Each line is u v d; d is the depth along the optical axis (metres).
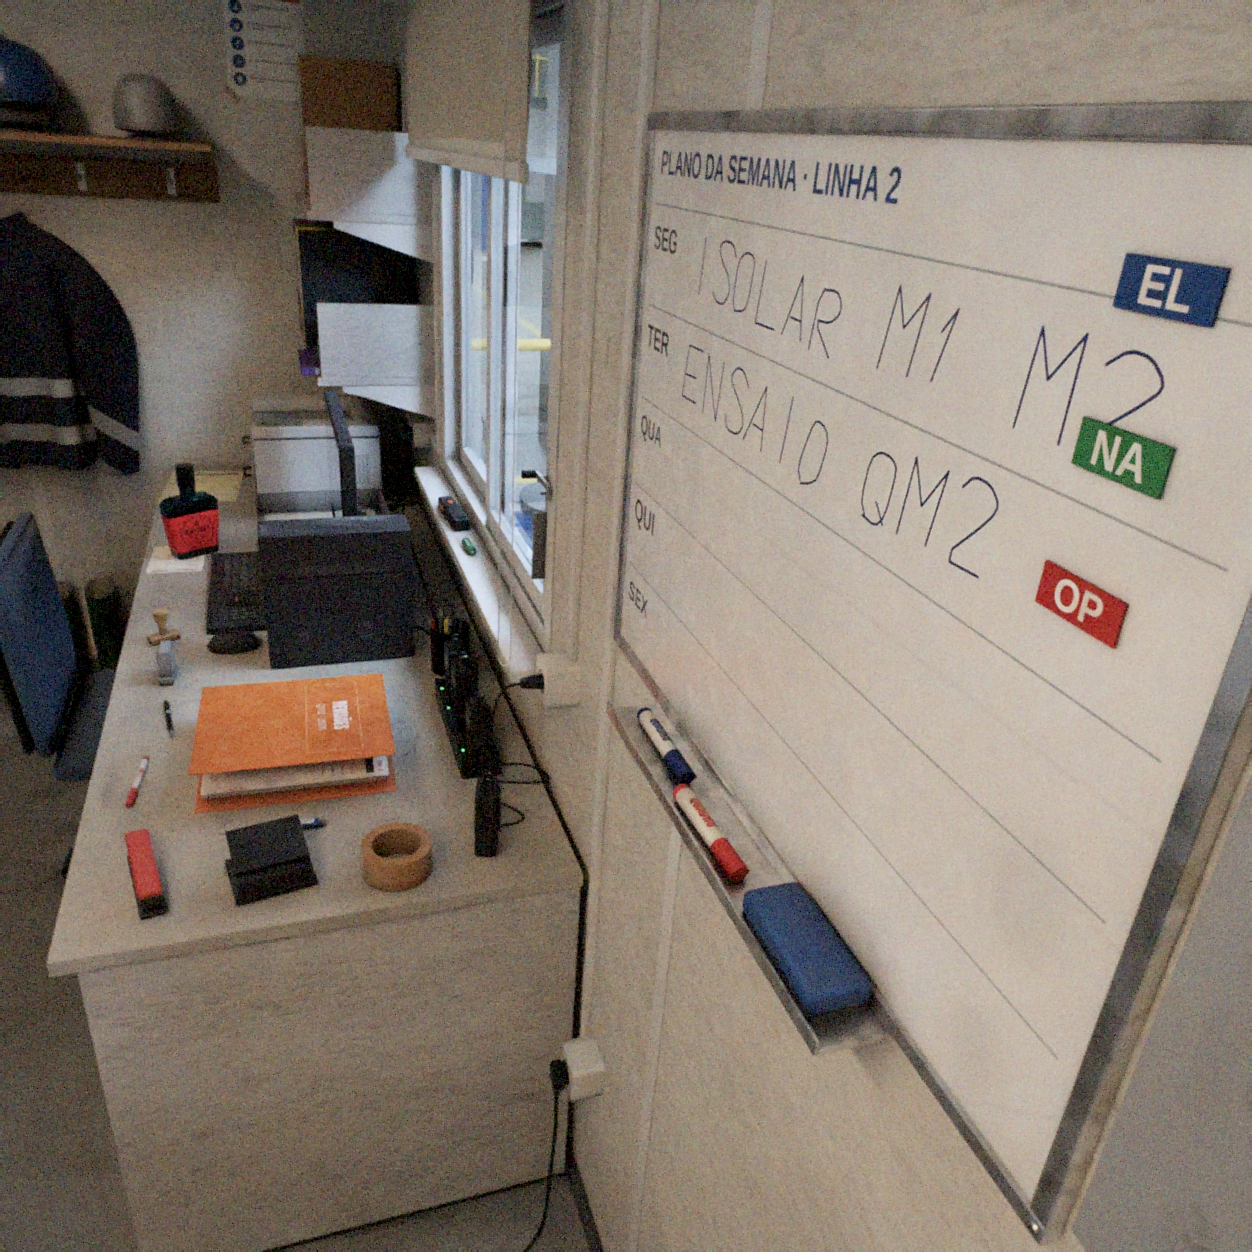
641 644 1.218
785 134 0.791
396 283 2.748
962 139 0.595
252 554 2.540
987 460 0.597
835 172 0.727
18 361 2.867
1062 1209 0.593
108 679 2.510
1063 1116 0.575
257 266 3.047
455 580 2.614
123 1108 1.461
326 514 2.870
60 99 2.722
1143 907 0.507
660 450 1.105
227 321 3.086
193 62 2.781
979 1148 0.652
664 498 1.105
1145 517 0.491
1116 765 0.521
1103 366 0.508
